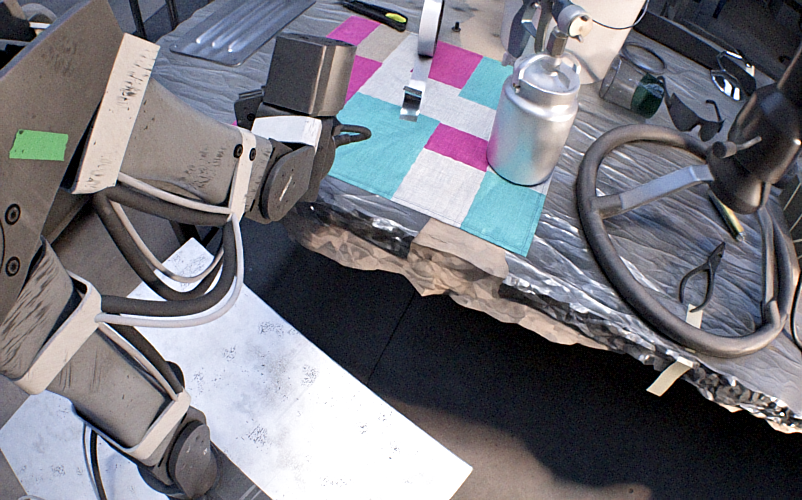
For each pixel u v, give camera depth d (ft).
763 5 11.598
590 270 1.888
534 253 1.909
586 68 2.439
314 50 1.118
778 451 3.970
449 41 2.658
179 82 2.337
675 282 1.890
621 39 2.307
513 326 4.658
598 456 4.000
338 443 1.466
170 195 0.679
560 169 2.168
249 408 1.498
